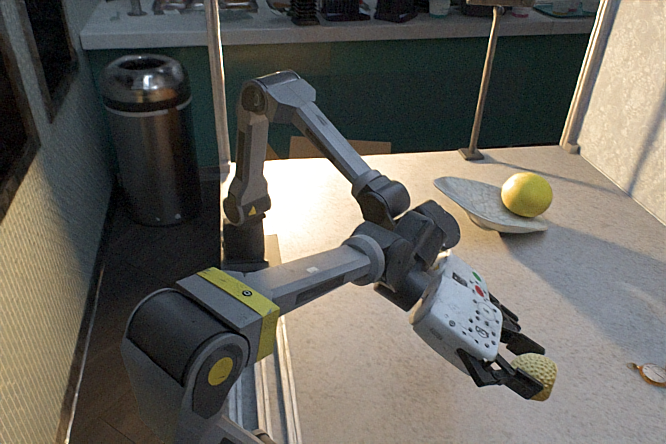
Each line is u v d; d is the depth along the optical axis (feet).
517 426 2.850
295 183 4.900
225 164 4.976
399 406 2.933
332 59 9.490
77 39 8.003
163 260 8.290
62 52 7.467
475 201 4.492
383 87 9.985
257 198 3.592
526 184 4.238
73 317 6.452
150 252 8.446
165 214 8.882
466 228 4.375
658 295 3.755
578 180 5.095
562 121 11.253
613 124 5.015
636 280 3.885
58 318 5.906
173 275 8.003
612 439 2.801
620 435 2.822
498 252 4.118
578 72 10.685
